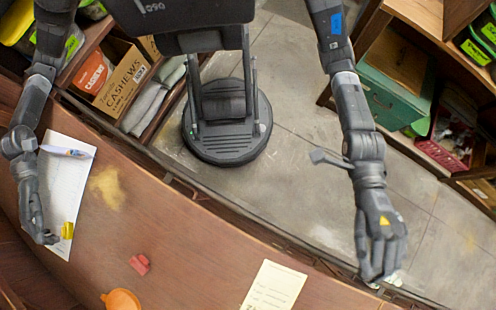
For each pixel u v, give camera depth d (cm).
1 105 37.6
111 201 41.3
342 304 37.0
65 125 45.0
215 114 103.9
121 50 95.8
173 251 39.5
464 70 97.3
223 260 39.2
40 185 41.8
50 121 45.3
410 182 130.4
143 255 38.5
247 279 38.4
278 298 37.4
